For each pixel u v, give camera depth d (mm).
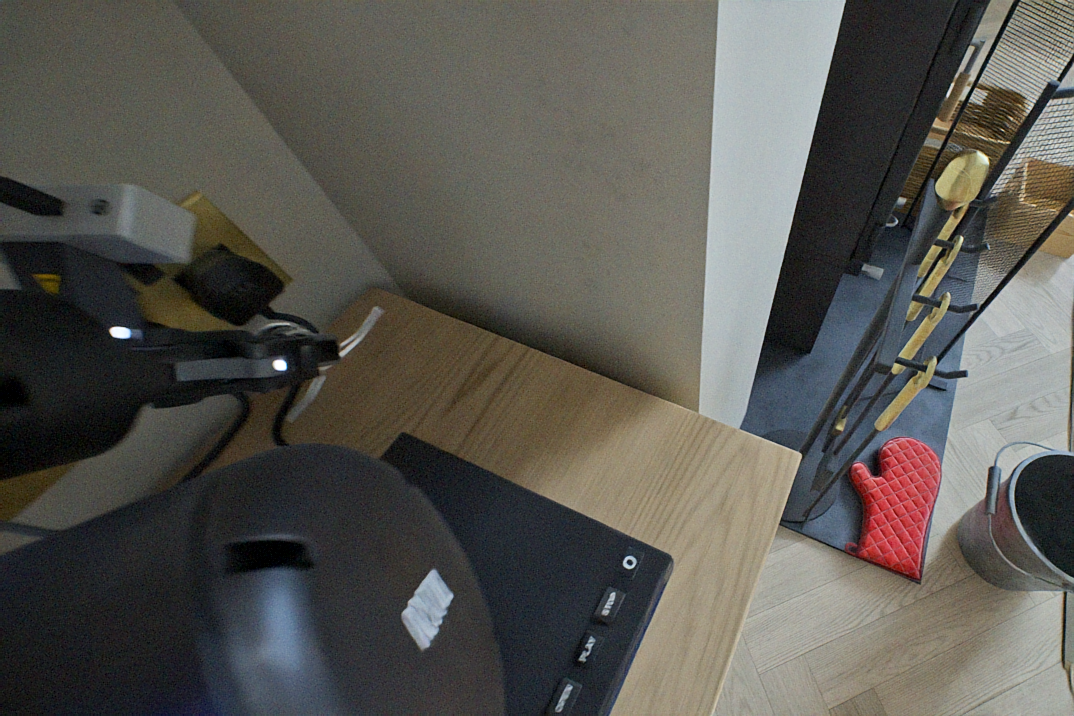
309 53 265
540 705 236
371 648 85
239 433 360
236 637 66
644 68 193
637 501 336
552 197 280
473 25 209
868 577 871
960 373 366
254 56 286
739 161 260
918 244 414
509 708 235
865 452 986
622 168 240
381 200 364
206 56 297
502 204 306
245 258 346
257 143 337
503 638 251
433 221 357
